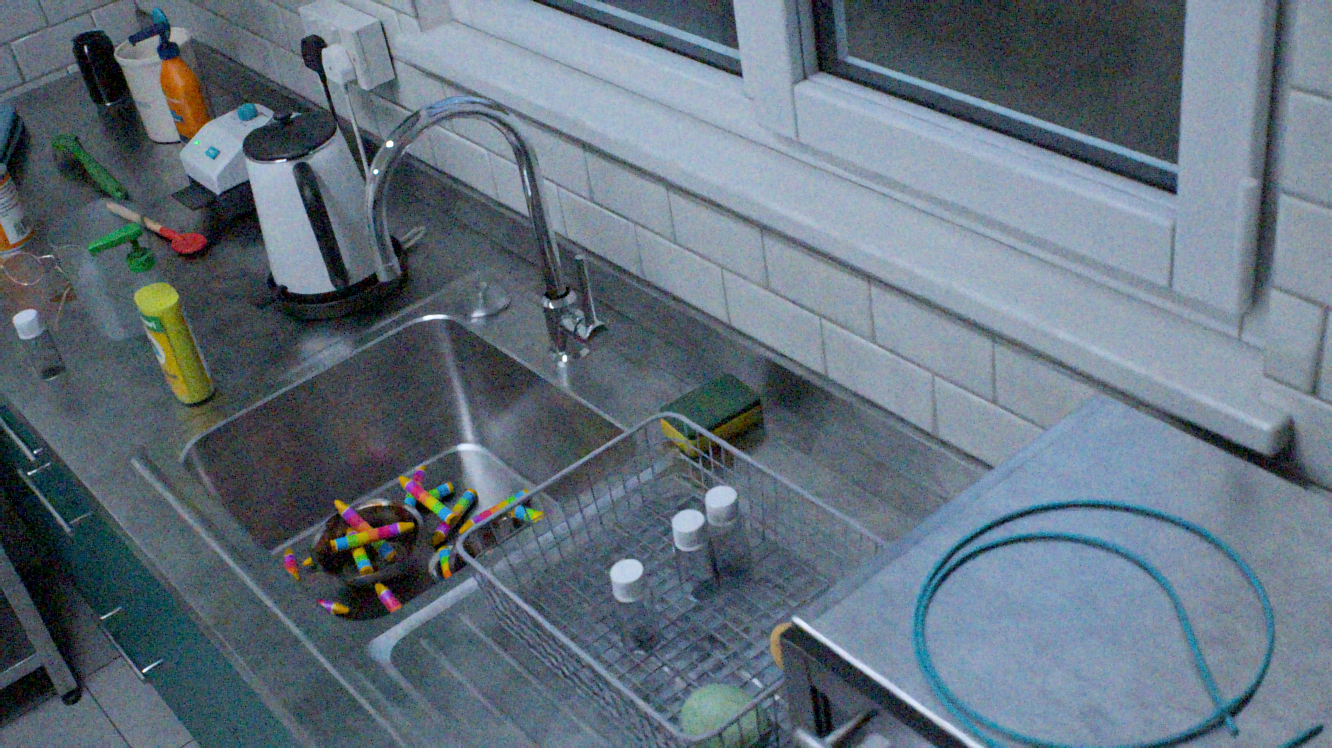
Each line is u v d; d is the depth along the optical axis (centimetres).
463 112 157.3
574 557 152.8
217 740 222.6
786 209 146.8
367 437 193.1
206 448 179.3
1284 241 105.7
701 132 162.1
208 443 179.4
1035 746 91.8
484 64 184.7
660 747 131.3
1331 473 112.3
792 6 141.5
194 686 214.1
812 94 143.5
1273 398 113.3
